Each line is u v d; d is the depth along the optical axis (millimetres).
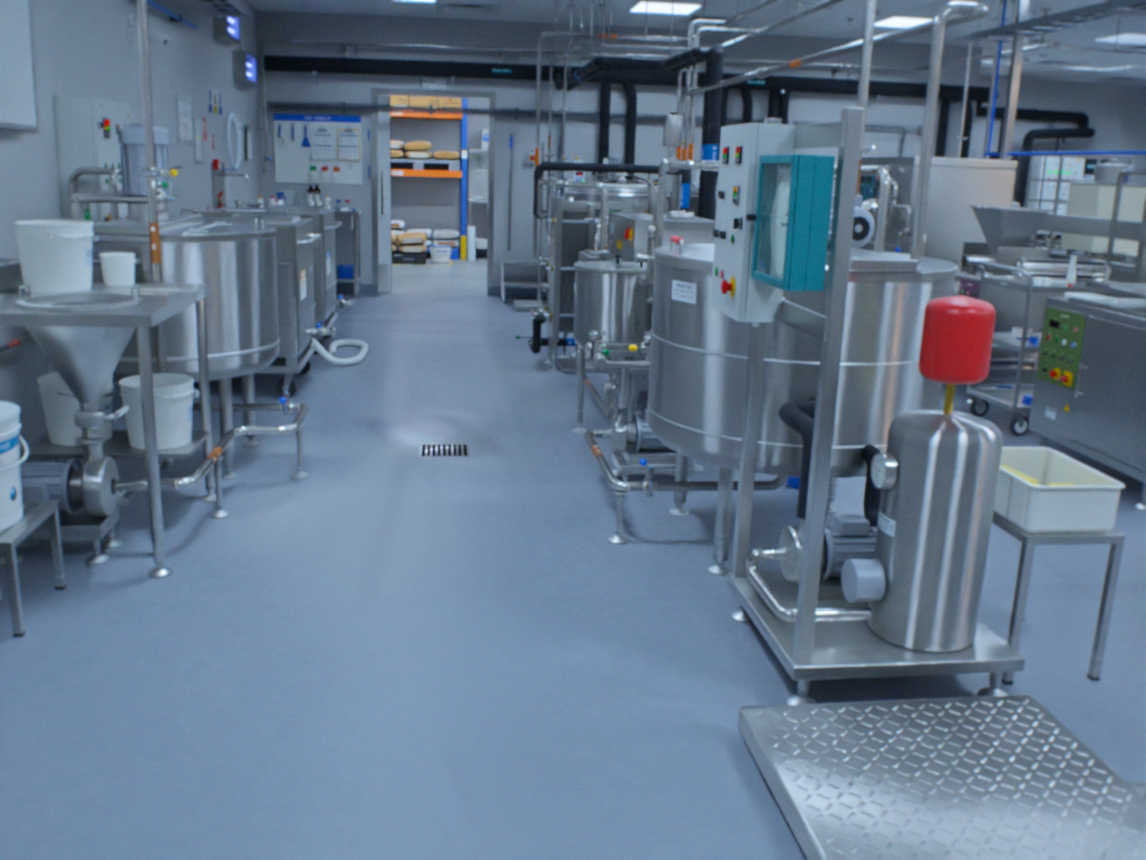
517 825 2236
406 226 16160
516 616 3286
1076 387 4899
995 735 2480
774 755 2374
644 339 4929
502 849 2154
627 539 3975
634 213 5961
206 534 3908
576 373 7201
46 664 2862
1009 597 3546
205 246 4244
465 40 10660
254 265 4459
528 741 2569
